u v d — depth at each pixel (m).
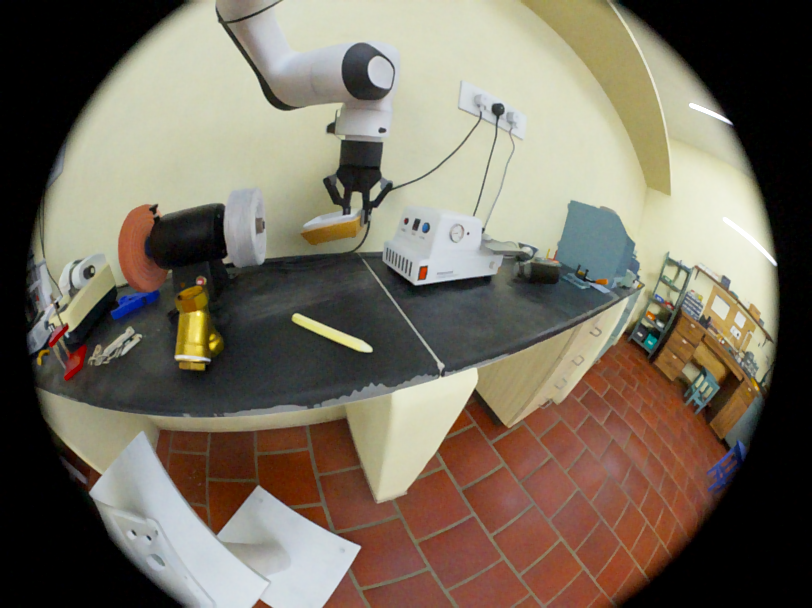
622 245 0.595
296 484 0.598
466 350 0.266
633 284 0.900
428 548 0.431
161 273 0.215
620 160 0.821
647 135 0.522
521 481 0.670
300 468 0.666
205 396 0.144
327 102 0.192
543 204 0.735
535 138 0.553
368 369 0.221
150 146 0.162
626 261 0.773
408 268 0.392
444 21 0.224
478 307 0.371
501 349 0.280
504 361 0.902
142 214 0.140
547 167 0.642
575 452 0.750
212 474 0.484
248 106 0.256
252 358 0.203
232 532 0.300
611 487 0.482
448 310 0.349
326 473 0.677
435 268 0.388
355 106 0.227
